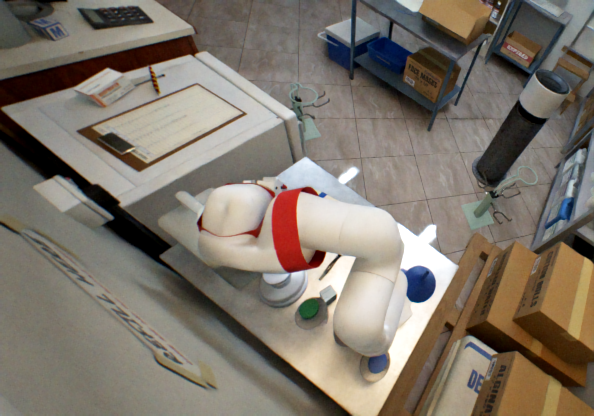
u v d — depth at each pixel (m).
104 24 0.917
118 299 0.288
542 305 1.070
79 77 0.884
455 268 0.967
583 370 1.196
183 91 0.938
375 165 1.992
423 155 2.195
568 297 1.126
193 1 2.436
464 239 1.857
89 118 0.794
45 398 0.115
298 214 0.402
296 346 0.708
